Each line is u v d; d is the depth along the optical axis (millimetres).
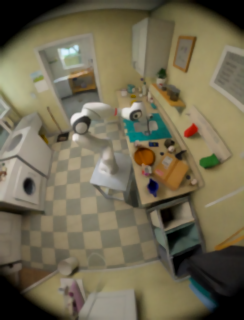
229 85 432
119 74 1718
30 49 837
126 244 1405
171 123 1322
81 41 2360
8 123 1417
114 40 1138
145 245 1396
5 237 921
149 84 1739
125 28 987
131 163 1190
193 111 860
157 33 683
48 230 1408
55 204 1671
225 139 600
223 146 617
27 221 1423
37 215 1517
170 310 339
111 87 1937
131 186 1914
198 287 351
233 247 428
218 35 326
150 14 809
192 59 633
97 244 1383
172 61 898
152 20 563
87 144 682
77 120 523
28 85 1311
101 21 838
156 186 938
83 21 780
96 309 342
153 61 978
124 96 1834
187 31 514
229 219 584
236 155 527
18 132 1418
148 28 636
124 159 1215
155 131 1352
